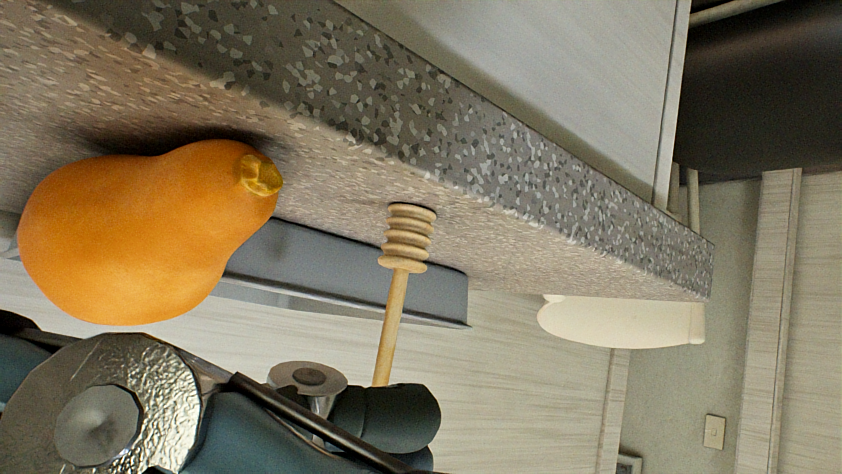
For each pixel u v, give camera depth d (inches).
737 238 90.19
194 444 2.13
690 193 45.69
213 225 7.06
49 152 9.71
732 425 84.35
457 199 8.52
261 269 11.95
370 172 7.85
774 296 80.73
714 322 89.58
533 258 12.29
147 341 2.25
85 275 7.73
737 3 27.93
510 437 38.23
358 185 8.63
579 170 10.28
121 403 2.14
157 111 6.76
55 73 6.08
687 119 33.27
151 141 8.06
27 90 6.76
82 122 7.68
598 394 46.04
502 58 11.02
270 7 6.07
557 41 12.30
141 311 8.35
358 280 13.54
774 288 80.98
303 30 6.35
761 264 82.91
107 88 6.27
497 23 10.91
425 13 9.61
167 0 5.35
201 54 5.57
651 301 41.23
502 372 37.57
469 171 8.26
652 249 12.32
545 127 12.03
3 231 19.19
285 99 6.21
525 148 9.17
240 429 2.26
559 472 42.31
